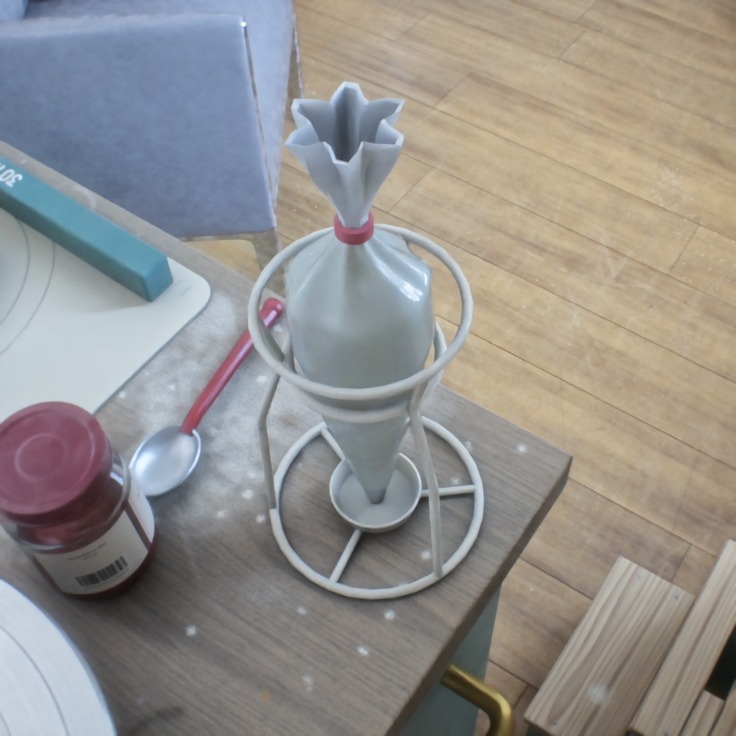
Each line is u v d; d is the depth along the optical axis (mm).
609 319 1877
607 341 1842
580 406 1746
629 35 2499
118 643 503
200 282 666
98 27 1264
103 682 489
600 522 1597
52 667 409
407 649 507
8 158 753
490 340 1839
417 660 503
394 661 502
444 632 513
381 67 2382
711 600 1104
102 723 394
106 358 622
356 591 521
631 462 1672
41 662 410
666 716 1016
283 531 547
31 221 687
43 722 393
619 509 1613
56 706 398
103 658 497
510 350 1824
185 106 1369
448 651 520
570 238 2014
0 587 433
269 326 638
